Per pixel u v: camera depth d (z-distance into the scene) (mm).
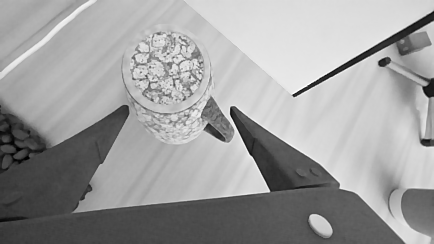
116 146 193
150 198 189
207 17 235
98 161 88
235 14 200
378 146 251
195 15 240
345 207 52
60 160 70
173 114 113
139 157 195
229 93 227
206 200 50
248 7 181
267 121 229
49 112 188
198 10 237
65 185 64
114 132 106
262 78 240
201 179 201
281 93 240
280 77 230
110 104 200
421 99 280
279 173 77
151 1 233
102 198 181
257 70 241
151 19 228
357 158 241
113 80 205
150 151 198
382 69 279
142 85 112
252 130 109
